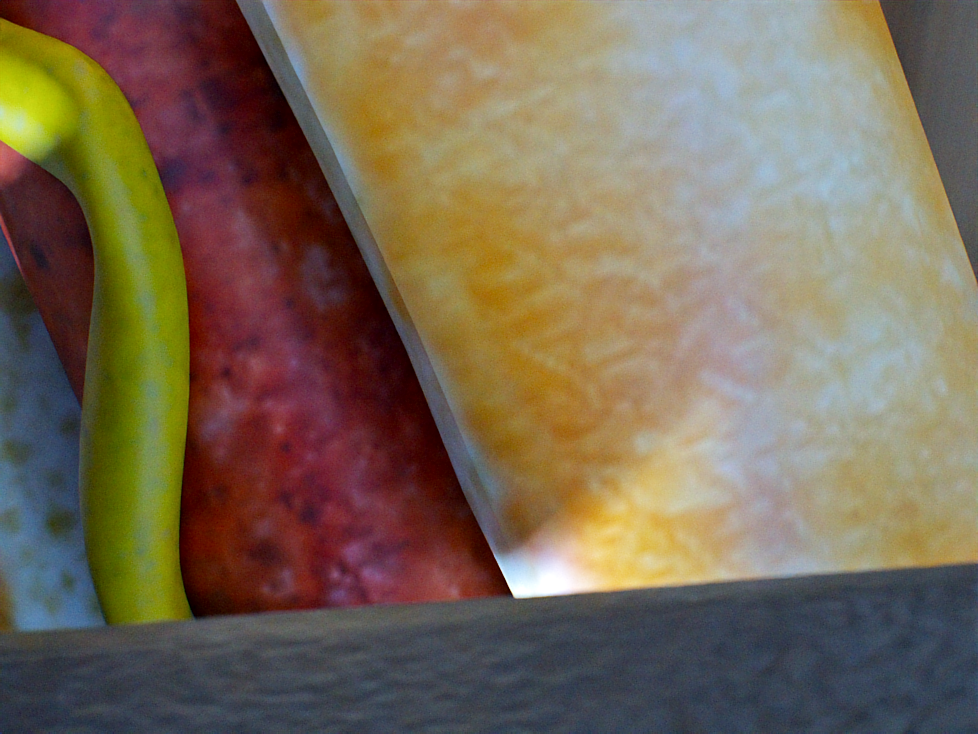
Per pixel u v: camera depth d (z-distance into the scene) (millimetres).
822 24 107
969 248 139
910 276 110
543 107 100
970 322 115
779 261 104
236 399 110
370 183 100
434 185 100
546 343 101
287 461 110
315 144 102
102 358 105
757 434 104
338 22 99
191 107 108
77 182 103
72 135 102
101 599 111
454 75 99
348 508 111
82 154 102
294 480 110
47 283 113
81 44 106
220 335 109
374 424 111
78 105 103
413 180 100
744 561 104
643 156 101
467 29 99
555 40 99
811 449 105
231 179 109
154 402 106
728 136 102
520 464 103
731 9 103
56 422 121
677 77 101
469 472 105
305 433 110
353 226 103
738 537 104
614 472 102
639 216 101
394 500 112
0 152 110
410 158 100
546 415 102
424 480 112
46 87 103
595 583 103
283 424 110
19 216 112
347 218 103
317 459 110
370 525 111
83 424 109
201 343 110
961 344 113
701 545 103
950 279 114
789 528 105
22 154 106
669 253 102
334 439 111
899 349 109
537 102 100
